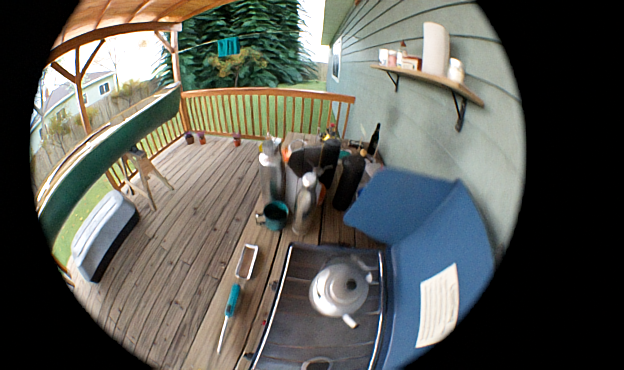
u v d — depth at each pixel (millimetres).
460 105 245
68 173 304
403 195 251
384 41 814
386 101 941
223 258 1039
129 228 994
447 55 209
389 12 606
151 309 448
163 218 1283
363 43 1352
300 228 487
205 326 208
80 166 438
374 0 754
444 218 194
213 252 1074
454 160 295
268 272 401
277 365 101
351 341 144
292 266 384
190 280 813
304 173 754
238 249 468
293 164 676
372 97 1228
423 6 243
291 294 306
